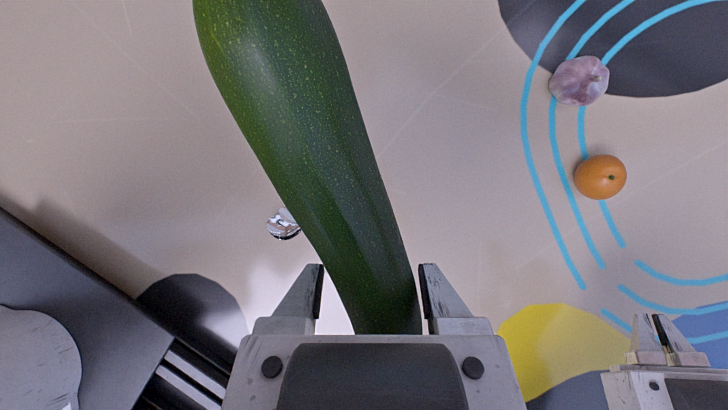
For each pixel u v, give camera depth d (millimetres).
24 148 472
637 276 404
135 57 447
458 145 414
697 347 403
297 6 109
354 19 416
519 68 401
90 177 466
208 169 448
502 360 98
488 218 417
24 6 458
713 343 401
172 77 444
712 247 394
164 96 447
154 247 463
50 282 431
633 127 393
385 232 137
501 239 417
